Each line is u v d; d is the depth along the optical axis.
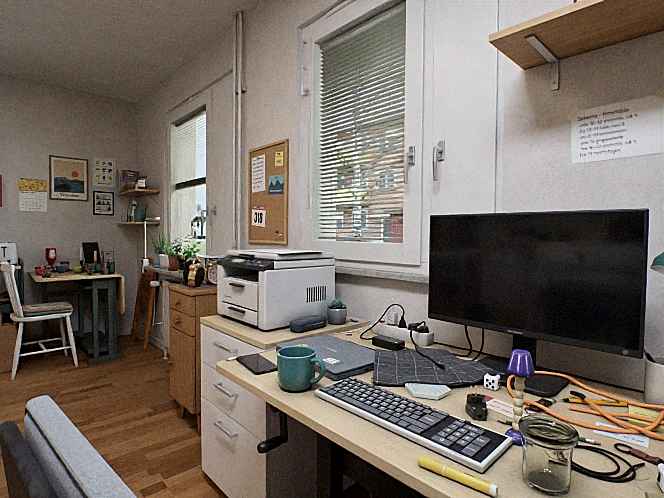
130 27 2.540
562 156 1.086
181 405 2.213
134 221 3.574
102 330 3.898
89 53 2.913
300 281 1.499
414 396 0.876
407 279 1.444
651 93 0.934
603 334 0.850
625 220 0.816
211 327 1.567
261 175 2.230
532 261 0.959
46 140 3.525
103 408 2.341
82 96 3.709
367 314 1.650
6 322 3.365
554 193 1.103
